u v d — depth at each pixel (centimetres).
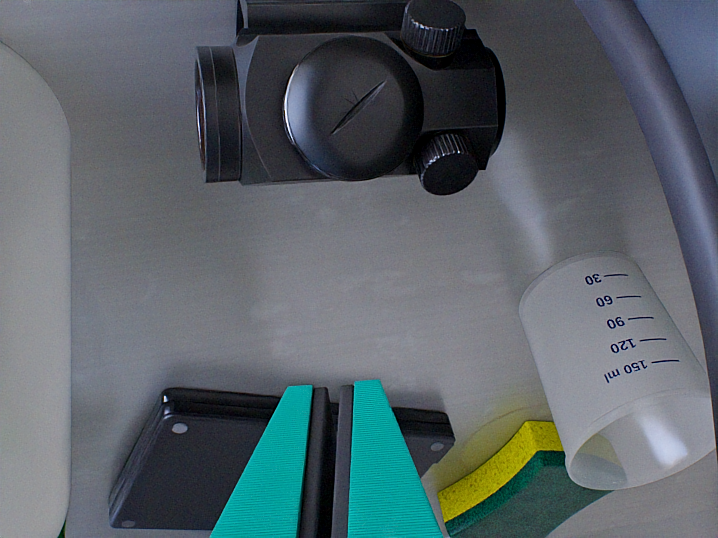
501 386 45.5
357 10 24.0
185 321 36.9
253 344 39.0
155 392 40.1
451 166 22.3
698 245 15.3
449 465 50.5
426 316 40.0
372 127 21.3
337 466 10.8
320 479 10.7
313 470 10.8
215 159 21.9
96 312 35.5
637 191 36.7
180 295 35.7
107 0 25.9
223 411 40.1
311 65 21.0
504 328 41.9
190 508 44.8
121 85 28.1
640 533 61.6
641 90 16.2
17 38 26.2
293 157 21.7
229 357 39.3
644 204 37.4
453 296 39.3
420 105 21.7
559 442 48.3
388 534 9.7
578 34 30.2
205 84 21.4
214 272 35.2
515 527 51.7
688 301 43.3
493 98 22.7
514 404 47.1
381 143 21.3
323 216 34.1
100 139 29.4
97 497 45.5
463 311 40.3
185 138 30.1
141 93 28.5
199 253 34.2
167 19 26.8
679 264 41.0
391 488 10.3
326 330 39.3
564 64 31.1
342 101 21.1
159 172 30.9
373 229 35.2
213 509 45.4
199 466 42.1
